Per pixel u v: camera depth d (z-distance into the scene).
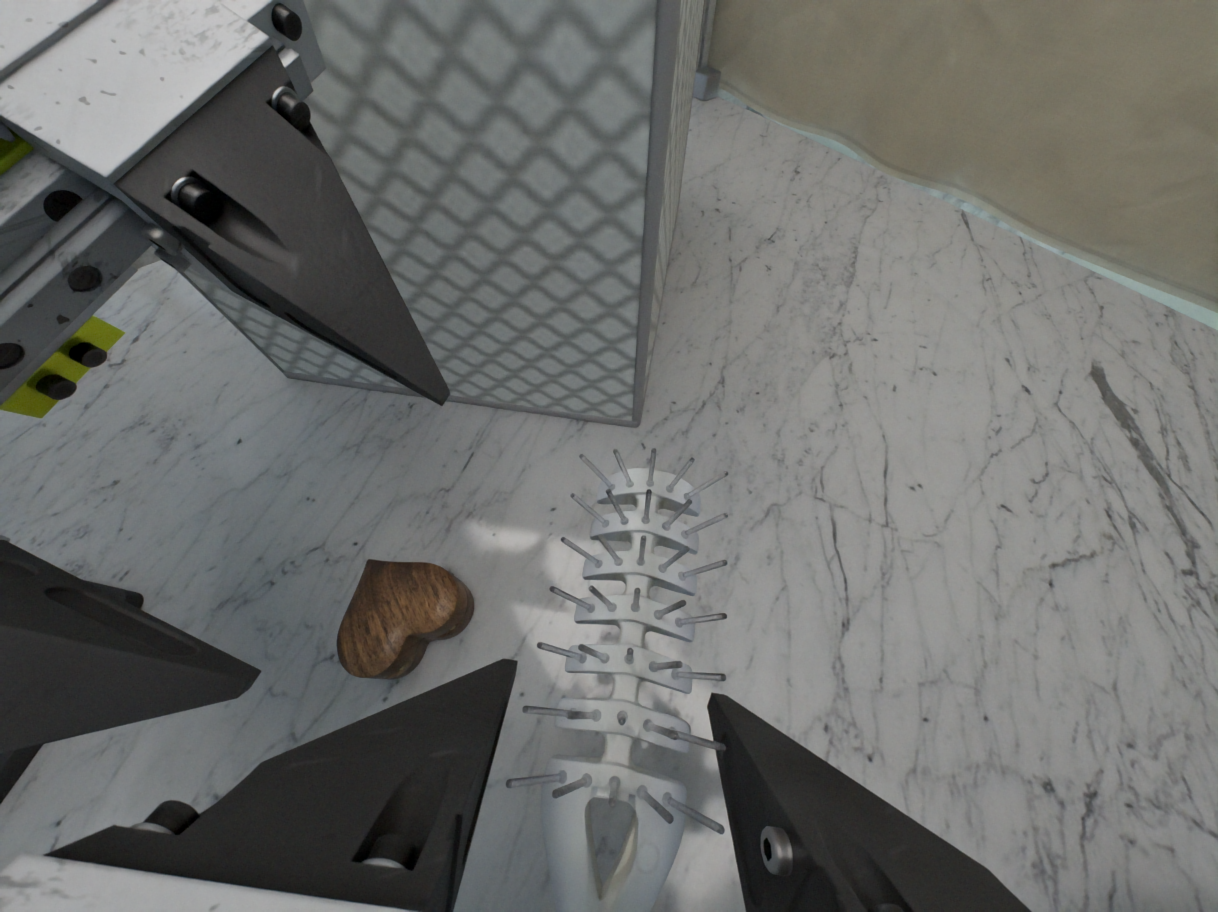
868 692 0.202
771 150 0.485
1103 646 0.210
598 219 0.163
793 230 0.402
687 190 0.443
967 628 0.216
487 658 0.213
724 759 0.098
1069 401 0.290
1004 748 0.189
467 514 0.255
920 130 0.411
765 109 0.529
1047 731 0.192
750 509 0.253
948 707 0.198
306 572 0.238
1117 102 0.314
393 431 0.288
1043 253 0.376
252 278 0.083
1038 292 0.349
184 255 0.096
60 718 0.070
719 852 0.173
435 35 0.124
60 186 0.076
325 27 0.127
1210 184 0.299
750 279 0.365
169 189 0.074
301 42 0.102
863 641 0.214
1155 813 0.176
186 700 0.080
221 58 0.077
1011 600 0.222
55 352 0.095
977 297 0.347
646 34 0.115
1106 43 0.308
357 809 0.056
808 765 0.085
